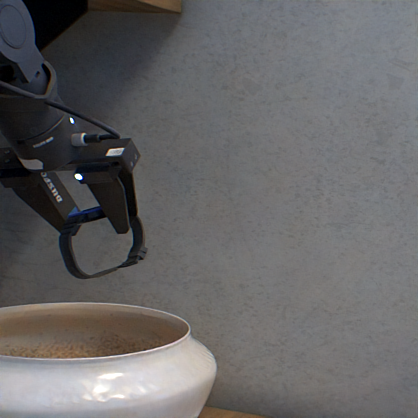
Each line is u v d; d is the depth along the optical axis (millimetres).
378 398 1001
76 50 1055
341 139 975
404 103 949
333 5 958
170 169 1039
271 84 990
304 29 971
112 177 764
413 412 991
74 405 710
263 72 991
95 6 984
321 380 1018
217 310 1045
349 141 972
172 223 1047
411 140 952
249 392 1046
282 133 994
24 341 937
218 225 1031
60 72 1065
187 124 1026
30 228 1105
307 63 975
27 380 715
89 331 967
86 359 731
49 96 711
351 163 975
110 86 1048
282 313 1021
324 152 982
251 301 1031
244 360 1043
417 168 954
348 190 980
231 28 995
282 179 1000
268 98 993
